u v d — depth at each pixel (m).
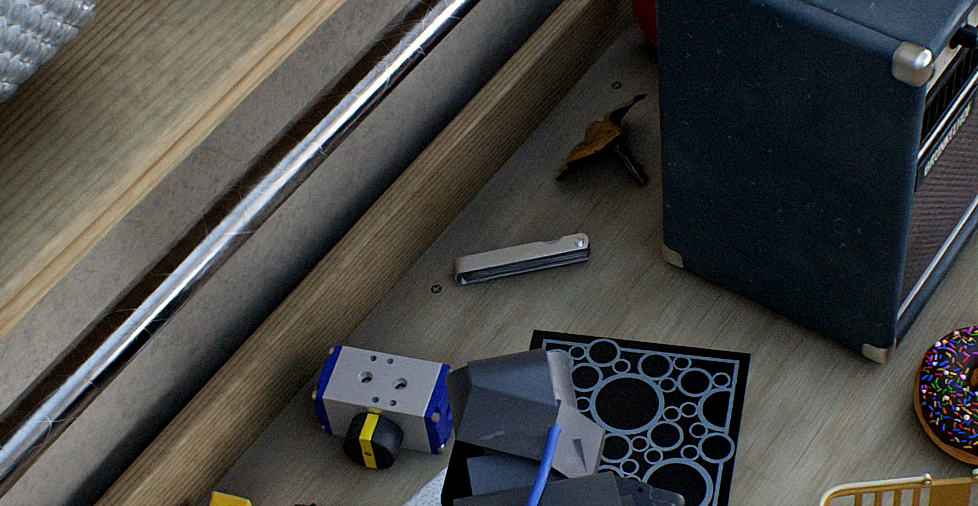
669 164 1.235
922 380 1.204
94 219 0.693
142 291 0.814
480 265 1.328
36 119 0.721
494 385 0.807
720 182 1.214
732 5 1.084
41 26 0.637
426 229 1.348
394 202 1.301
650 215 1.363
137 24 0.749
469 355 1.299
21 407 0.780
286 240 1.269
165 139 0.710
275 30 0.741
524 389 0.806
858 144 1.102
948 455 1.210
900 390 1.246
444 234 1.370
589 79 1.456
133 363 1.177
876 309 1.206
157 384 1.210
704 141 1.194
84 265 1.092
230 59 0.731
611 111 1.360
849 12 1.054
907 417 1.232
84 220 0.688
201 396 1.212
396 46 0.897
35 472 1.136
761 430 1.237
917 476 1.203
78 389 0.790
